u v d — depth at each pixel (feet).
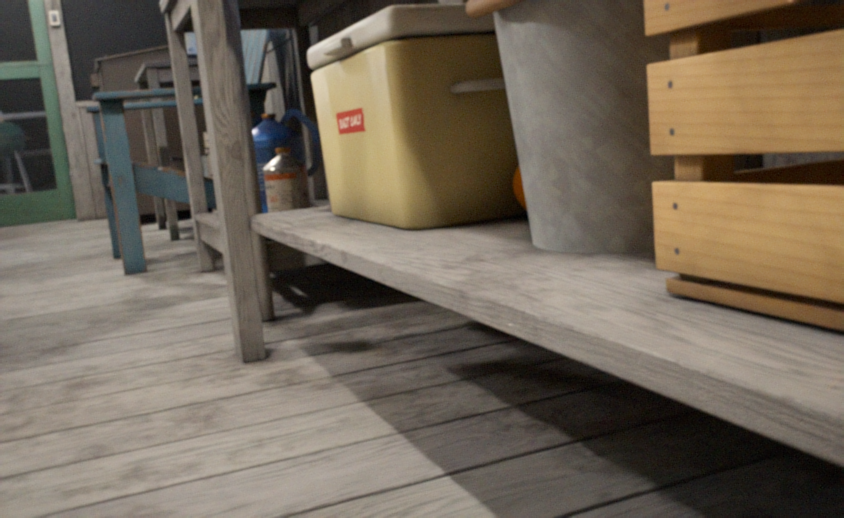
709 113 1.397
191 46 11.341
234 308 4.420
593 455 2.791
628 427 3.019
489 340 4.417
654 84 1.519
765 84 1.275
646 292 1.664
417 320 5.057
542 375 3.723
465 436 3.070
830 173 1.696
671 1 1.445
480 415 3.279
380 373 3.996
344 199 3.797
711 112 1.392
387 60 2.980
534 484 2.609
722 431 2.892
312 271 7.387
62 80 16.416
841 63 1.144
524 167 2.366
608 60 2.044
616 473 2.633
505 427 3.123
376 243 2.838
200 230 7.842
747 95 1.312
